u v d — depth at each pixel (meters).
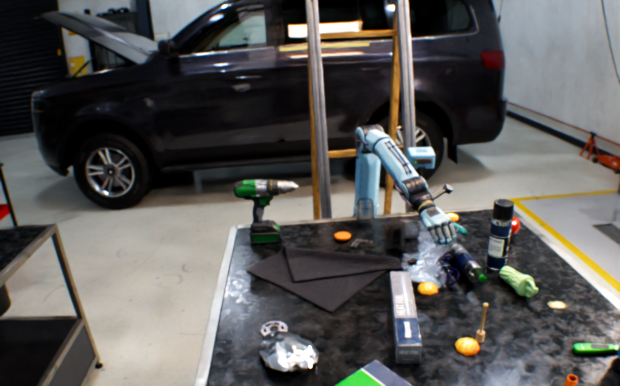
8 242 1.658
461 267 1.262
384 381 0.758
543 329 1.017
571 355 0.919
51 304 2.658
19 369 1.639
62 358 1.745
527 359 0.927
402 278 1.194
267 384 0.924
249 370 0.967
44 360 1.700
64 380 1.742
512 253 1.380
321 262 1.392
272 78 3.760
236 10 3.713
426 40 3.770
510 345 0.978
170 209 4.112
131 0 7.581
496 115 4.037
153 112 3.800
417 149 1.892
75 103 3.729
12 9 7.355
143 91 3.725
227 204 4.152
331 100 3.862
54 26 7.538
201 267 3.059
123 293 2.773
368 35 1.955
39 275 3.016
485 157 5.126
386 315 1.131
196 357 2.185
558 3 5.416
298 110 3.880
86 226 3.833
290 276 1.334
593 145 5.083
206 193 4.468
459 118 3.986
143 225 3.792
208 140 3.946
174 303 2.652
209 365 0.986
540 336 0.994
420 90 3.849
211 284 2.844
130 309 2.601
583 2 4.877
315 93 1.925
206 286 2.824
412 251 1.442
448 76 3.841
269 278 1.327
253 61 3.725
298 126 3.939
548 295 1.147
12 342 1.804
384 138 1.586
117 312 2.573
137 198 4.121
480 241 1.474
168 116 3.824
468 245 1.453
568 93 5.504
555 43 5.647
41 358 1.710
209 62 3.711
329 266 1.367
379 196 4.132
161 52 3.423
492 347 0.979
